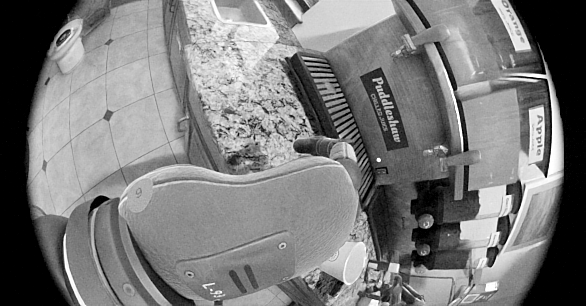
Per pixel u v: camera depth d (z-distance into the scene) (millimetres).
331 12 481
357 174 66
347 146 96
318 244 55
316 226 51
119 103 528
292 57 267
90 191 339
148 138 695
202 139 352
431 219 304
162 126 768
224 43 208
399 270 823
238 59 226
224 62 207
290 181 50
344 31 505
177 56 532
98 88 368
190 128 400
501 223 155
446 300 533
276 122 263
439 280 591
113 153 505
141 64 617
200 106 191
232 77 216
